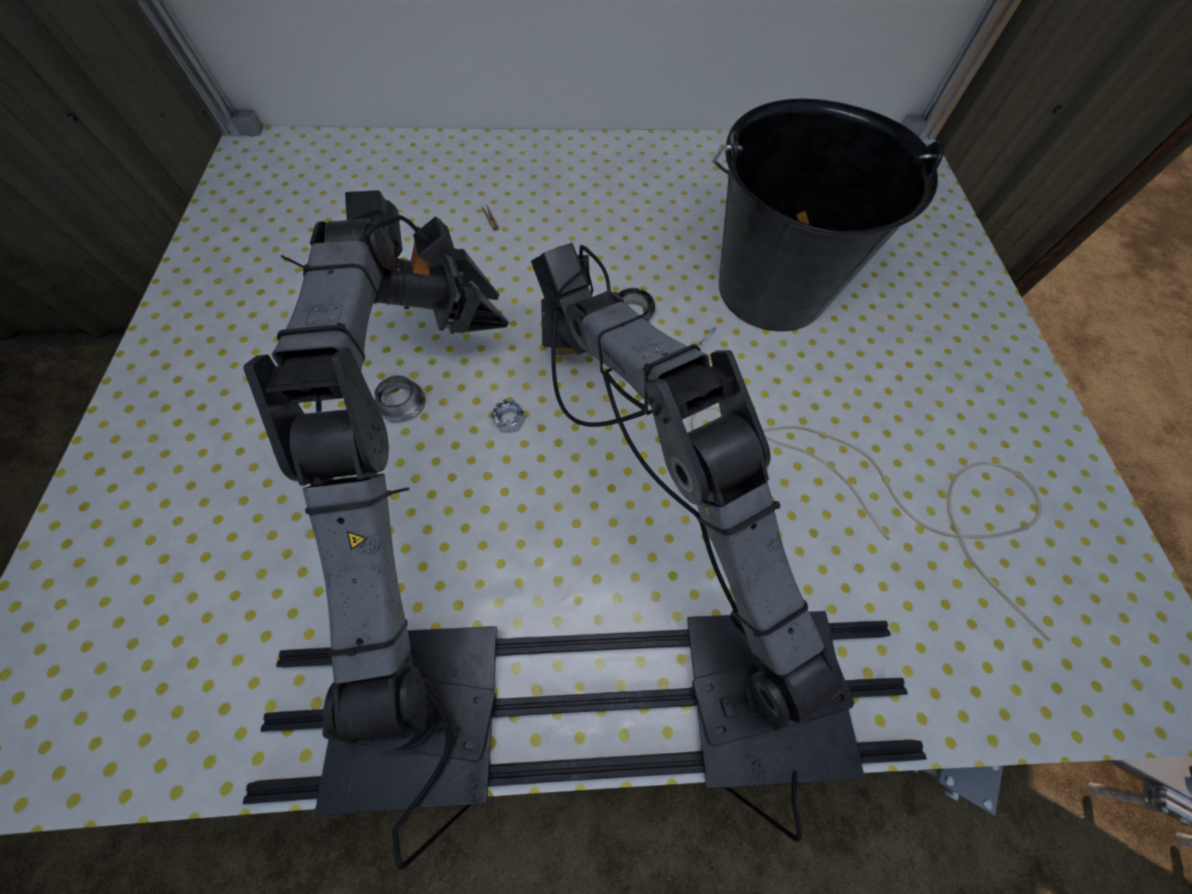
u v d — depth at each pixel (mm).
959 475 792
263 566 697
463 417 815
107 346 1774
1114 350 1920
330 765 574
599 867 1166
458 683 616
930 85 1131
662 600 694
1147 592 723
